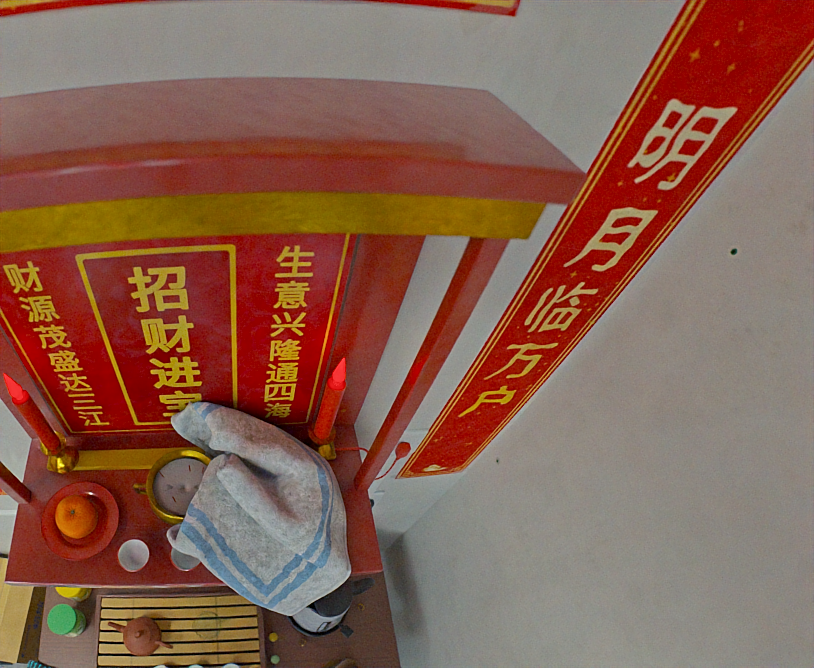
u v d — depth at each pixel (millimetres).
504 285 500
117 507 627
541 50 285
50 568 585
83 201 232
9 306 454
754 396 358
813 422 306
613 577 542
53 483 663
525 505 760
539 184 231
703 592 407
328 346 545
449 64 298
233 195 247
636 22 263
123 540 613
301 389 618
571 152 355
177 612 1116
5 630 1204
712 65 281
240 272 442
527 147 241
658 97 306
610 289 506
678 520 445
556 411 674
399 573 1420
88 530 591
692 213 407
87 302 460
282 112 255
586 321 558
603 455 570
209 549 547
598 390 578
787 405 328
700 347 416
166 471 615
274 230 269
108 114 258
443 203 255
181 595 1140
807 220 300
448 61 296
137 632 995
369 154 222
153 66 294
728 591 379
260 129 238
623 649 513
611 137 339
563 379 655
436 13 268
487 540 890
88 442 708
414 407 465
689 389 432
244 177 228
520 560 769
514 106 323
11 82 291
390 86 296
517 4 259
